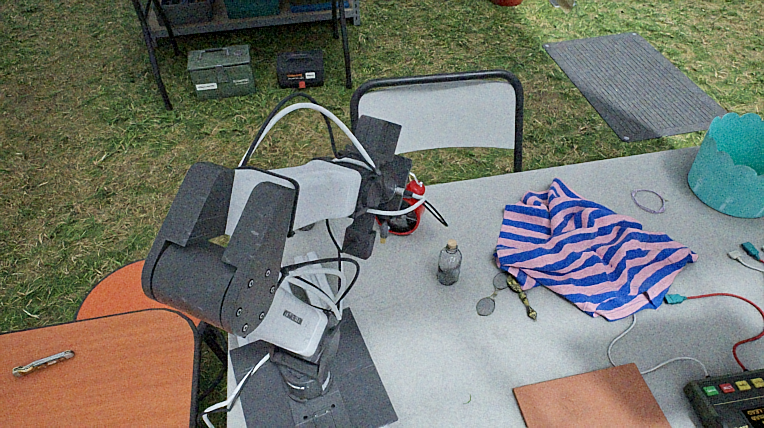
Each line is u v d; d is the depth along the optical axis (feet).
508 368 2.621
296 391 2.262
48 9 10.741
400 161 2.570
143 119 8.097
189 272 1.308
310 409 2.304
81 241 6.397
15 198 6.931
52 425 2.454
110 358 2.687
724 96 8.314
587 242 3.086
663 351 2.673
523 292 2.893
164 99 8.080
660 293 2.891
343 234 3.248
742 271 3.013
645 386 2.515
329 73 8.930
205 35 9.901
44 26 10.236
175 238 1.342
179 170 7.271
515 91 4.193
